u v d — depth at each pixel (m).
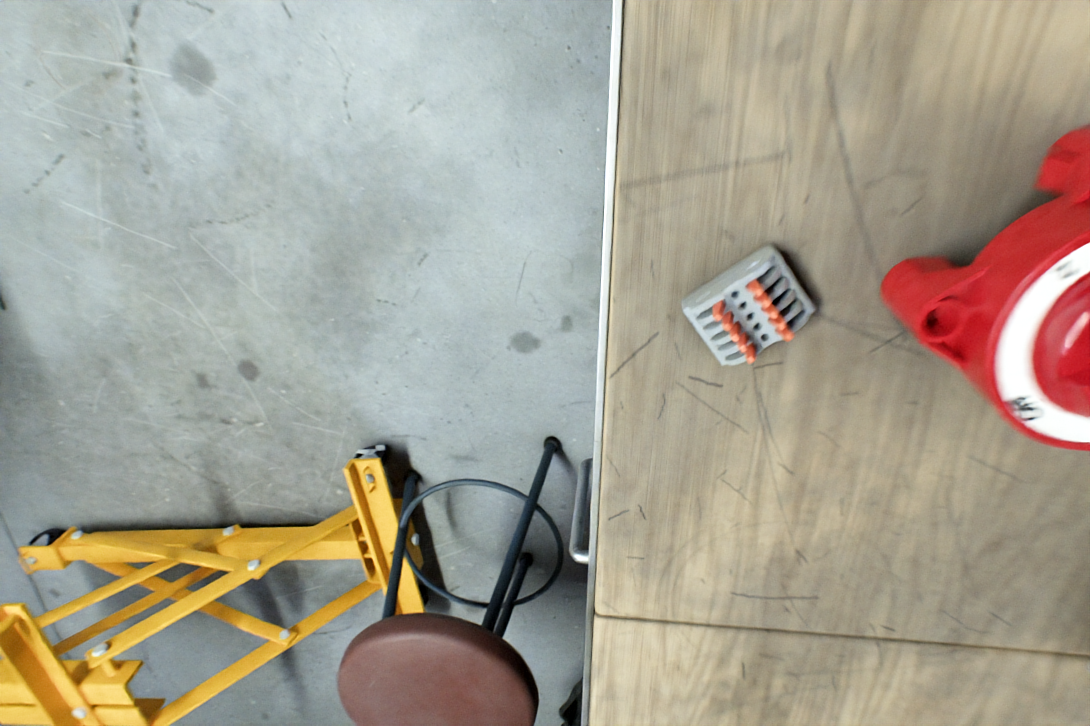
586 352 1.257
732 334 0.223
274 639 1.336
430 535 1.503
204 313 1.303
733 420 0.263
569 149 1.094
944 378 0.246
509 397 1.318
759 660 0.322
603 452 0.278
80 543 1.519
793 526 0.283
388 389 1.339
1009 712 0.321
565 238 1.162
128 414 1.437
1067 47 0.195
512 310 1.234
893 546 0.283
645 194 0.227
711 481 0.277
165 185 1.191
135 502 1.554
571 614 1.571
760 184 0.222
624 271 0.240
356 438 1.402
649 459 0.275
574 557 0.564
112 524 1.595
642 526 0.291
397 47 1.049
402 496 1.460
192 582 1.440
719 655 0.323
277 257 1.233
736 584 0.301
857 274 0.232
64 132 1.165
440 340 1.277
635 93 0.213
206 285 1.274
